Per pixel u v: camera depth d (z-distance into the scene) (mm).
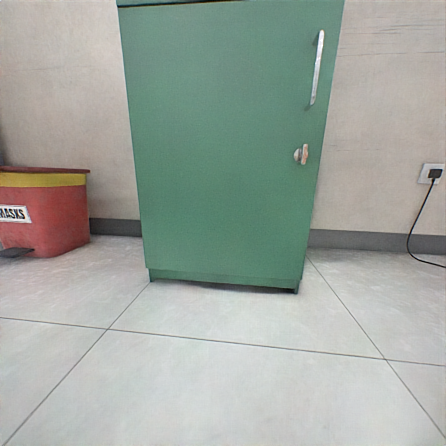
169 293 534
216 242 506
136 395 287
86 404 274
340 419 265
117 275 621
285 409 275
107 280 590
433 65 680
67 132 883
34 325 411
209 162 450
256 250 500
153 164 465
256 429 252
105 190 945
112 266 679
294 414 269
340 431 252
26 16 769
